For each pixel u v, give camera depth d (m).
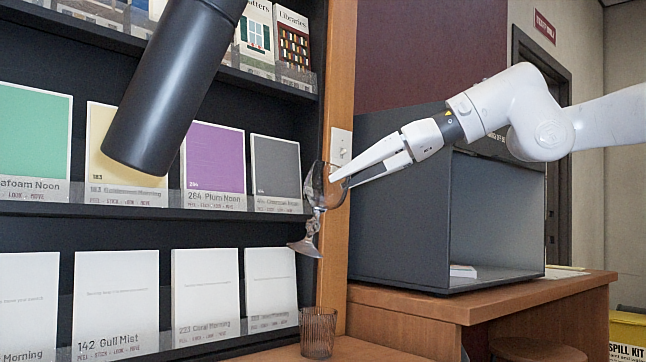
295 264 1.064
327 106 1.055
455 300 0.976
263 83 0.939
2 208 0.611
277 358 0.878
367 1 1.524
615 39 3.830
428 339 0.947
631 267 3.621
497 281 1.155
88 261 0.733
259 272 0.969
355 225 1.160
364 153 0.680
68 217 0.746
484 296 1.047
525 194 1.461
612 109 0.675
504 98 0.648
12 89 0.656
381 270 1.093
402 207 1.066
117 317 0.751
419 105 1.056
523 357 1.551
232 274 0.911
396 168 0.754
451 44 1.940
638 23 3.724
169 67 0.450
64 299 0.700
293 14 1.063
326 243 1.036
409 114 1.074
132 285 0.777
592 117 0.702
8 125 0.645
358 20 1.488
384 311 1.029
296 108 1.107
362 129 1.171
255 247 1.021
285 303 1.007
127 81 0.821
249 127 1.016
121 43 0.736
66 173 0.691
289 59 1.028
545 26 2.806
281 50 1.014
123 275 0.769
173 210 0.790
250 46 0.954
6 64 0.689
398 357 0.917
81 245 0.760
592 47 3.626
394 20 1.637
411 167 1.058
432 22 1.830
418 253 1.026
